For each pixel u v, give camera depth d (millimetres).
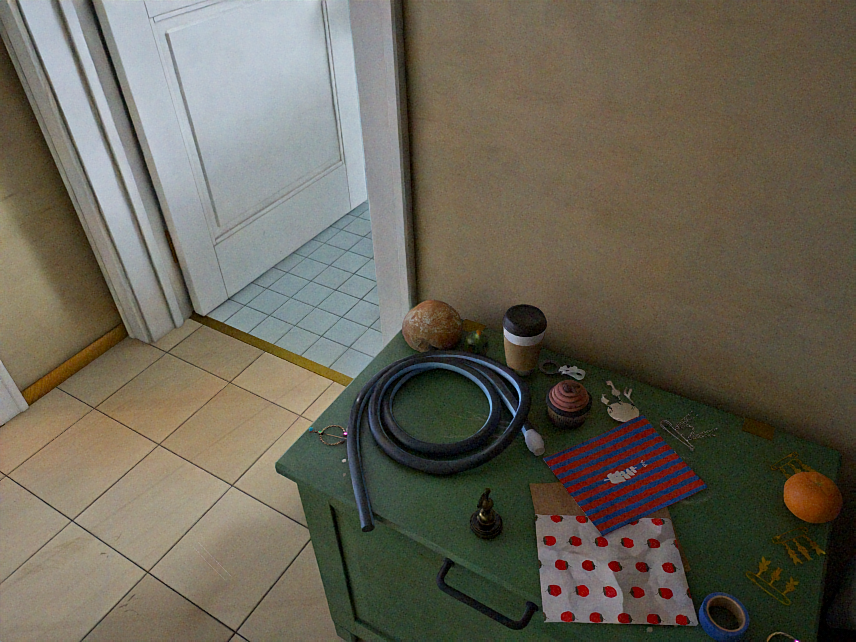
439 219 1101
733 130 779
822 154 744
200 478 1570
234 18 1772
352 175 2444
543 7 813
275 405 1748
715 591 746
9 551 1432
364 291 2128
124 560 1408
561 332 1102
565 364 1039
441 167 1037
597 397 983
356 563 1023
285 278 2195
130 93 1589
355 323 2003
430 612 981
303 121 2133
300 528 1458
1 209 1561
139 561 1406
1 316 1641
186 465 1601
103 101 1566
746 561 773
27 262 1656
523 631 860
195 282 1959
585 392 922
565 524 813
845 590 885
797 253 823
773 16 694
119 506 1515
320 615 1304
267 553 1412
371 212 1146
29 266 1664
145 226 1783
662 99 802
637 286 972
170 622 1301
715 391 1007
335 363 1868
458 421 953
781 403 959
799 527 806
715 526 810
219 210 1952
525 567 775
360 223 2455
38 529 1473
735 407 1005
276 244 2211
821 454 891
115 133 1619
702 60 754
